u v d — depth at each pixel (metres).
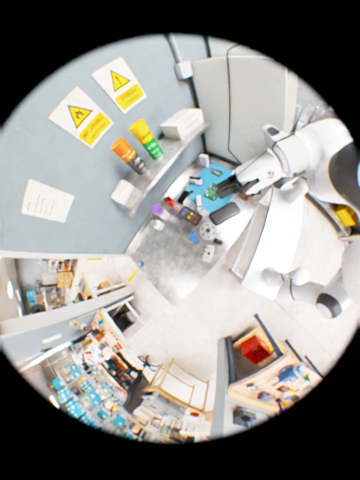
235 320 1.192
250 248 1.285
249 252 1.284
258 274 0.684
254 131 0.326
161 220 0.869
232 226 0.655
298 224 0.563
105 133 0.257
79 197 0.358
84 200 0.387
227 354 0.851
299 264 0.915
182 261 0.759
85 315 0.961
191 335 1.397
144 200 0.715
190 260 0.738
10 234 0.132
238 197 0.655
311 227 0.856
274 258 0.643
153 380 0.941
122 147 0.267
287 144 0.084
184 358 1.338
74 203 0.353
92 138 0.235
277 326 0.877
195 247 0.737
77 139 0.198
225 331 1.210
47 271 3.839
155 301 1.736
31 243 0.236
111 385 1.038
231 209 0.630
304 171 0.202
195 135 0.358
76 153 0.232
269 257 0.663
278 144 0.099
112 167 0.394
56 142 0.147
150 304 1.766
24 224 0.183
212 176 0.744
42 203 0.223
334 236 0.587
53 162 0.183
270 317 0.973
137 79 0.130
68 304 0.808
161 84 0.186
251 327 1.063
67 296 3.827
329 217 0.655
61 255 0.412
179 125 0.310
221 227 0.684
